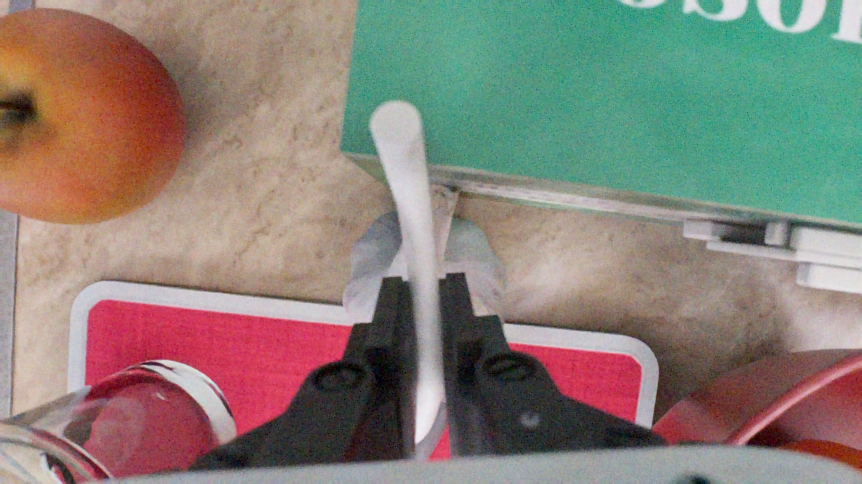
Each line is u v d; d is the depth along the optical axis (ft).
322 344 0.623
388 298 0.349
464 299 0.339
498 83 0.276
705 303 0.633
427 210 0.305
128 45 0.459
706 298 0.633
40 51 0.407
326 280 0.629
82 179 0.429
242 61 0.610
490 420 0.226
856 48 0.275
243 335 0.622
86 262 0.626
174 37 0.608
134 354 0.623
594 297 0.632
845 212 0.281
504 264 0.629
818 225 0.318
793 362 0.441
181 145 0.521
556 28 0.274
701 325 0.635
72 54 0.414
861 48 0.275
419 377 0.401
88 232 0.624
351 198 0.622
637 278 0.631
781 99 0.277
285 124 0.616
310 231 0.625
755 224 0.391
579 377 0.628
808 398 0.564
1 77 0.415
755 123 0.278
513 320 0.634
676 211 0.371
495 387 0.244
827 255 0.314
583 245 0.628
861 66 0.276
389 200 0.623
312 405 0.239
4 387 0.635
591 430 0.233
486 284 0.492
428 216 0.312
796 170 0.280
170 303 0.619
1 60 0.406
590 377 0.628
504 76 0.275
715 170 0.279
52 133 0.412
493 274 0.499
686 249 0.629
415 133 0.211
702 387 0.504
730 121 0.278
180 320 0.621
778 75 0.276
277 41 0.609
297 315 0.621
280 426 0.224
